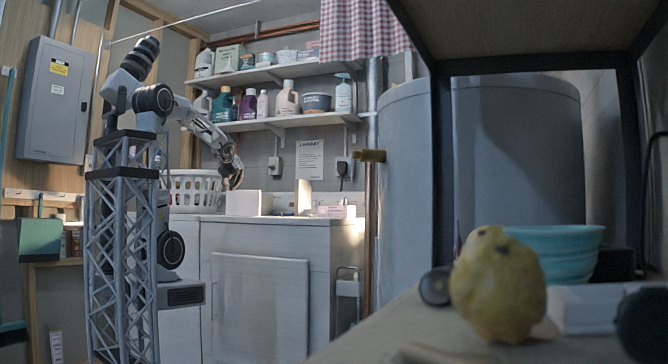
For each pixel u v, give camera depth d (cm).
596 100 88.9
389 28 155.1
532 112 69.7
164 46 279.0
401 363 22.7
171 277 131.9
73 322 202.8
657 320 18.2
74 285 206.6
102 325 221.7
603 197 86.0
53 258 184.5
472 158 70.6
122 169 113.0
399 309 36.7
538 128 69.6
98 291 124.9
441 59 66.9
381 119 89.5
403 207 78.9
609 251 43.2
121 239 113.1
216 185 236.7
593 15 46.1
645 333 18.3
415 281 74.9
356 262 201.0
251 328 180.7
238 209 214.4
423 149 76.0
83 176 208.9
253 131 290.2
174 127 290.0
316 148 270.1
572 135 72.8
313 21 275.7
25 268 175.9
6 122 160.5
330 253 173.2
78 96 193.5
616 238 73.6
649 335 18.2
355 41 158.7
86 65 197.3
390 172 83.5
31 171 178.2
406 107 79.8
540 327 28.2
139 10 249.4
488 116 70.3
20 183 172.1
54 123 180.1
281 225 182.7
